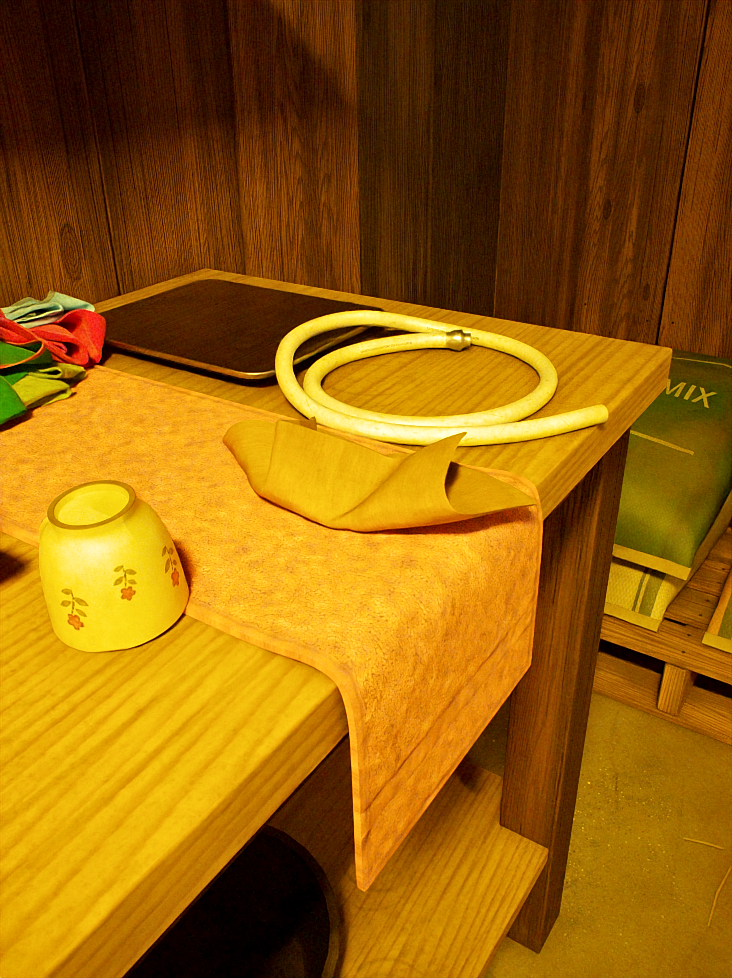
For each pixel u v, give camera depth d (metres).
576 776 1.002
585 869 1.204
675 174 1.895
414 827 1.031
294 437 0.488
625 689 1.501
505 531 0.494
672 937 1.113
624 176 1.957
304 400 0.622
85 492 0.407
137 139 0.901
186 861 0.315
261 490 0.501
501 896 0.948
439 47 1.332
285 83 1.064
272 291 0.867
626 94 1.884
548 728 0.922
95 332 0.730
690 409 1.549
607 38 1.859
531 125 1.679
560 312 2.086
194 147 0.970
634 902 1.158
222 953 0.889
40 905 0.285
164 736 0.352
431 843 1.011
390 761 0.425
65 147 0.829
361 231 1.288
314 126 1.131
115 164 0.886
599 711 1.477
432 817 1.044
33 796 0.326
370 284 1.344
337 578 0.441
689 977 1.066
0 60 0.753
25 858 0.301
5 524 0.496
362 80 1.194
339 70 1.145
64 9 0.791
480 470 0.542
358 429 0.592
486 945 0.898
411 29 1.261
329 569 0.449
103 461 0.566
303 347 0.716
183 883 0.317
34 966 0.267
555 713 0.907
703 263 1.939
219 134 0.996
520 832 1.017
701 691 1.493
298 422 0.516
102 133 0.863
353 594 0.425
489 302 1.724
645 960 1.086
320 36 1.096
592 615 0.862
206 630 0.413
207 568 0.452
